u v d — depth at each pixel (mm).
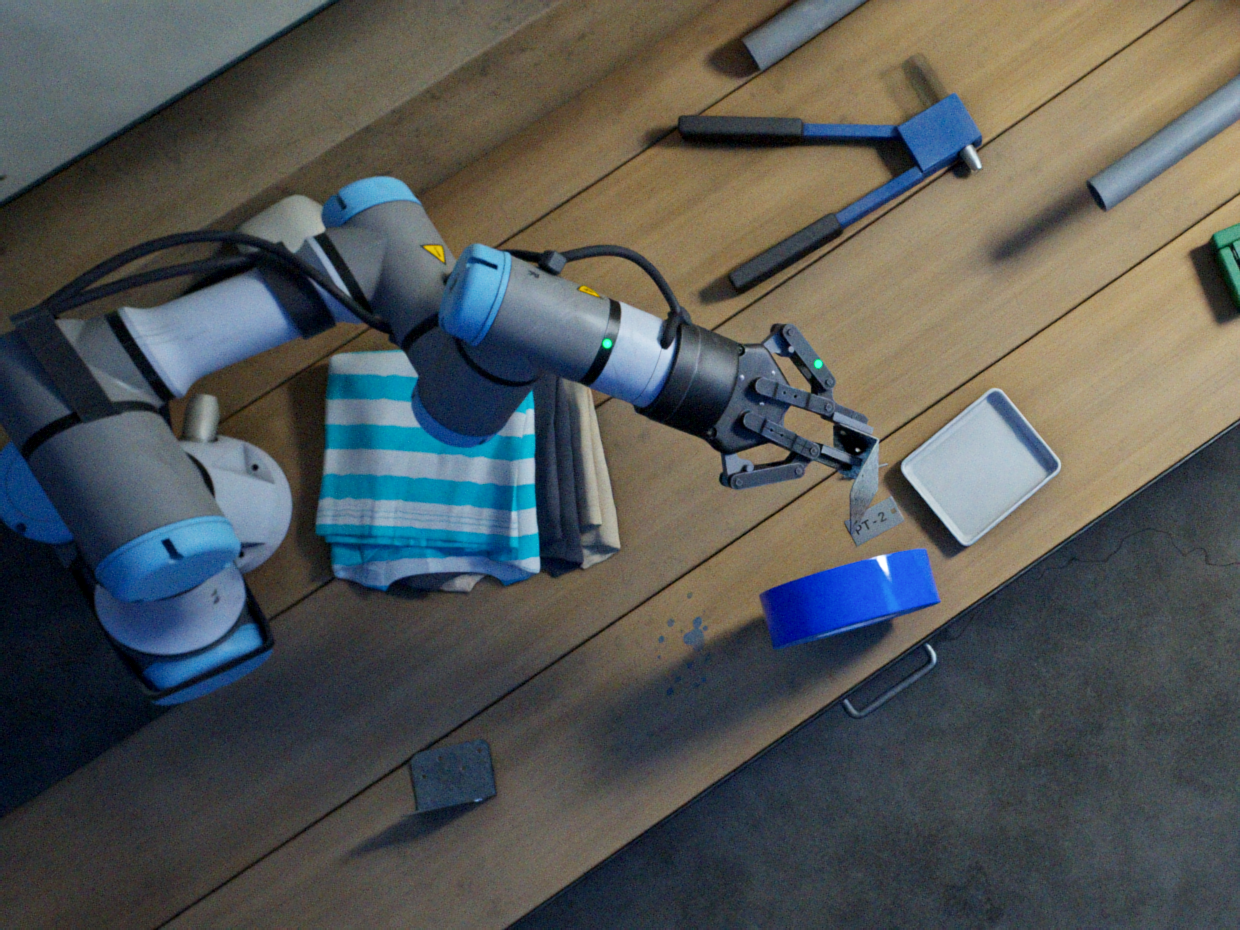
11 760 1222
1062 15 1278
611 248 912
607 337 900
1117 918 2077
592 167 1267
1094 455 1246
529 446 1218
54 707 1226
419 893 1216
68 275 1116
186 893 1216
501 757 1225
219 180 1122
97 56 1017
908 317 1256
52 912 1215
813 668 1231
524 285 871
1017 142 1269
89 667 1229
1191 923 2077
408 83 1128
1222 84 1273
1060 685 2105
